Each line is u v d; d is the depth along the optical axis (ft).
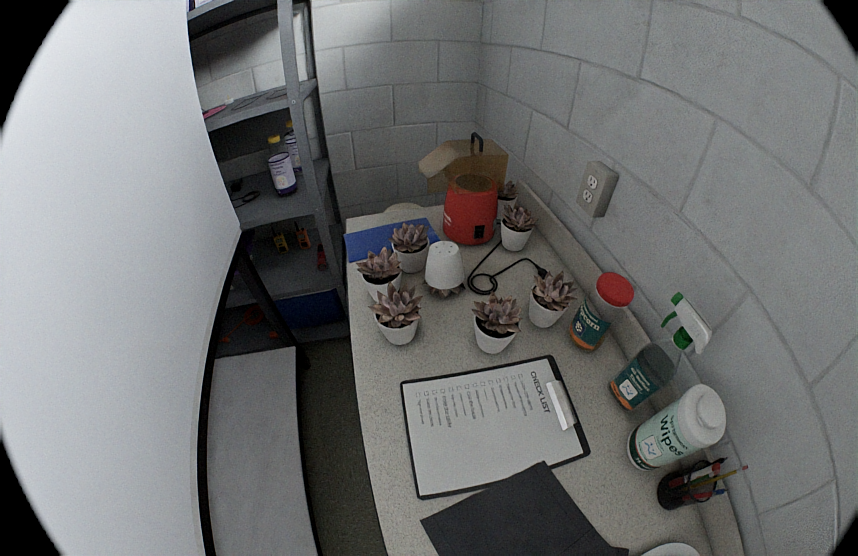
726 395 1.115
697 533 0.919
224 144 3.277
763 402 0.835
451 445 1.514
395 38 3.025
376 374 1.819
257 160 3.679
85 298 0.605
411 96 3.731
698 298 1.342
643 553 0.946
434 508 1.271
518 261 2.570
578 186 2.330
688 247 1.371
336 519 3.091
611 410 1.647
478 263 2.553
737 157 0.886
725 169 0.987
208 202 2.022
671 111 1.208
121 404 0.722
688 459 1.248
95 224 0.684
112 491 0.403
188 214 1.688
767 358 0.847
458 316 2.161
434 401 1.698
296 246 4.460
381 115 3.831
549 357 1.925
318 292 4.349
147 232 1.171
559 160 2.500
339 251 4.389
